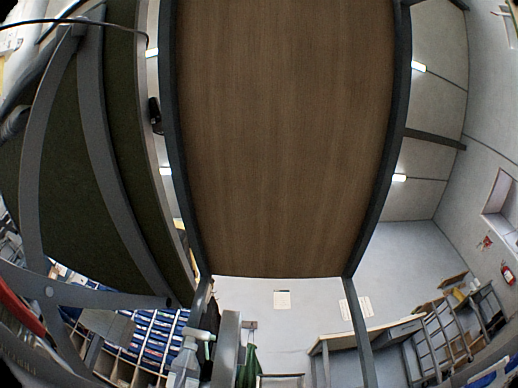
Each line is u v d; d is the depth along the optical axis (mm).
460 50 1599
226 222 541
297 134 413
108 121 381
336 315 1981
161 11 242
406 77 295
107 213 537
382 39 285
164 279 684
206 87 365
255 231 553
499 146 1476
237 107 387
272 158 443
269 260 616
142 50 313
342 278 637
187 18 281
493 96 1345
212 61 336
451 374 542
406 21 225
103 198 475
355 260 564
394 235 3176
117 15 236
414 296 1994
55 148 410
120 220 515
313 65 336
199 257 575
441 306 1699
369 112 376
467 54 1579
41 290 159
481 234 1927
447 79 2002
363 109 374
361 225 534
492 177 1720
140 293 812
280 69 344
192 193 497
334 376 1298
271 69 345
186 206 477
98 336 504
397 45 276
